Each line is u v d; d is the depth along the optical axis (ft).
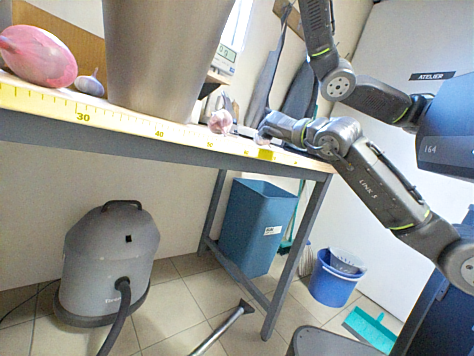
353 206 5.600
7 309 2.875
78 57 1.832
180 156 1.404
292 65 4.858
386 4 5.430
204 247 4.869
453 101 1.752
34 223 3.011
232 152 1.515
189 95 1.497
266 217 4.105
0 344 2.535
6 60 0.938
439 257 1.219
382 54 5.383
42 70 0.953
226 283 4.318
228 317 3.445
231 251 4.600
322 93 2.067
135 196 3.703
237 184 4.528
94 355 2.610
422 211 1.213
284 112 4.819
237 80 4.131
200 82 1.540
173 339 3.000
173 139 1.219
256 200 4.087
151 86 1.337
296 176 2.316
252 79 4.332
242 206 4.384
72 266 2.595
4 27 2.331
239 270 3.947
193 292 3.866
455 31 4.507
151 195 3.873
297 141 1.481
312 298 4.641
